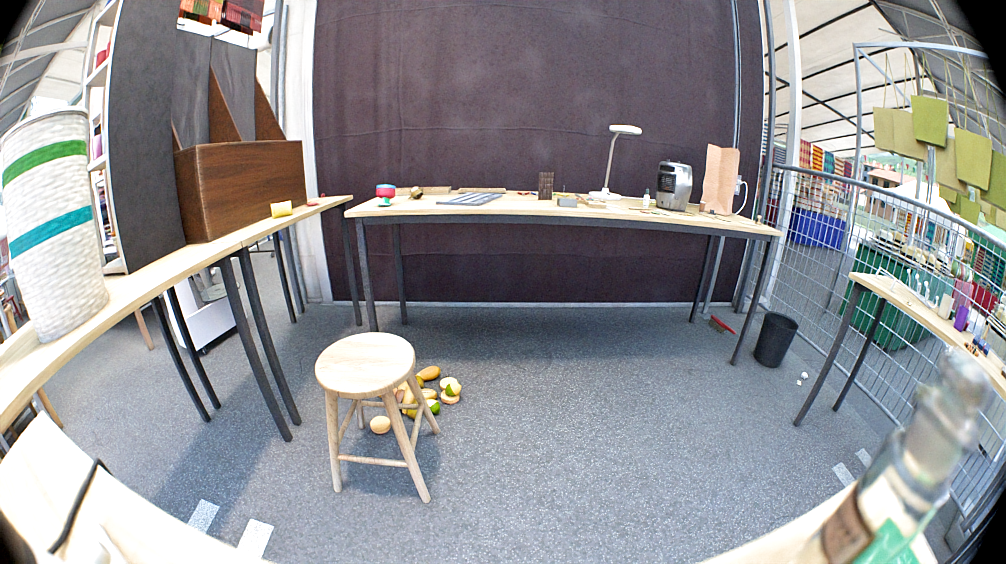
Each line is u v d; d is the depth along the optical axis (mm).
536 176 1874
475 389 1431
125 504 118
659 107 1682
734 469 919
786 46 2772
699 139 1749
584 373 1536
